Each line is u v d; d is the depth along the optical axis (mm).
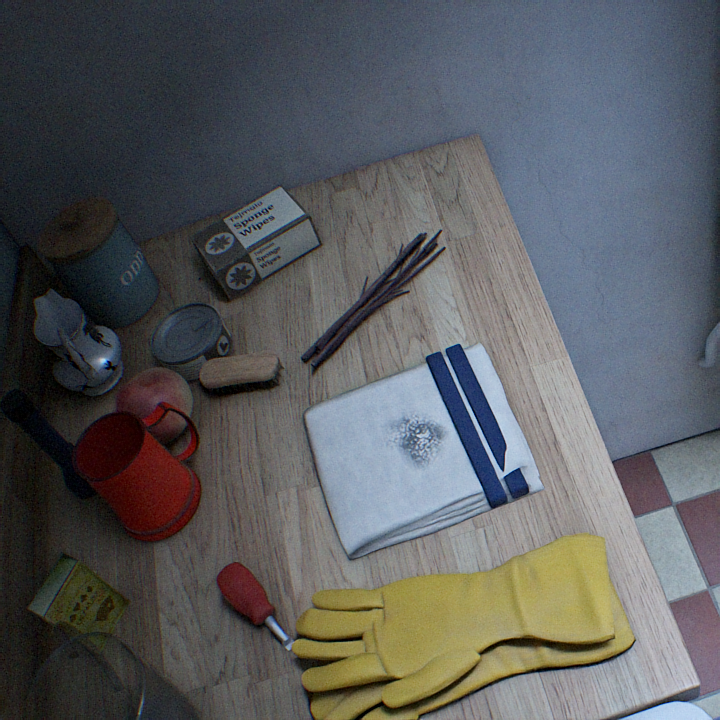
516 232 1007
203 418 896
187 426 892
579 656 736
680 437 1928
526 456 837
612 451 1884
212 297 984
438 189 1052
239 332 953
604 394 1704
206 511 840
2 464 808
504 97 1079
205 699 745
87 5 778
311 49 929
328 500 830
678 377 1738
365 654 716
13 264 945
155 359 942
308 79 960
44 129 871
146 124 923
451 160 1079
